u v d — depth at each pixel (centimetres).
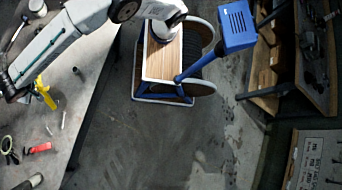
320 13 115.6
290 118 148.4
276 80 156.2
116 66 175.3
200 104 179.3
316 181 92.6
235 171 173.5
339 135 82.0
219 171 171.7
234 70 189.9
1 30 167.4
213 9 198.4
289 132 144.5
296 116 136.2
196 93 131.2
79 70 86.7
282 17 145.2
